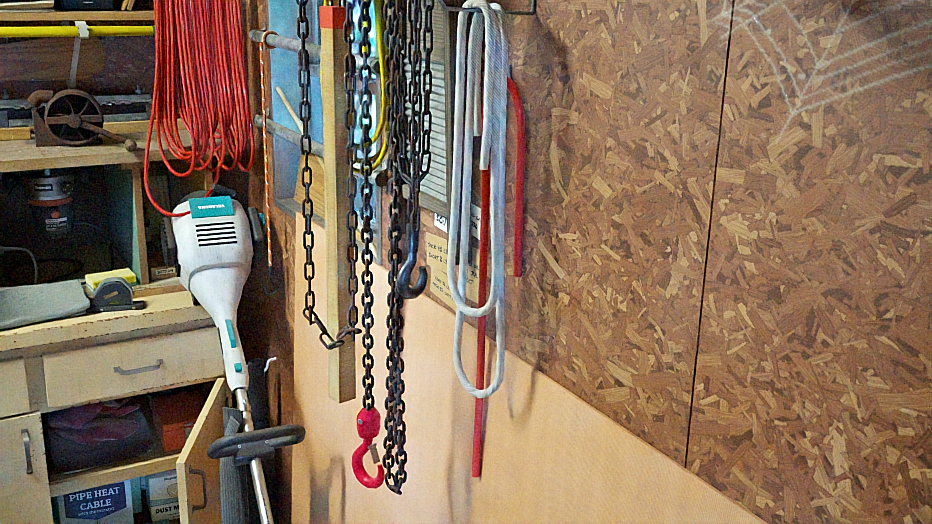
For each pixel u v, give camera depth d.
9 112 2.518
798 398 0.965
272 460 2.594
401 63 1.329
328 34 1.577
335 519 2.161
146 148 2.270
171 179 2.833
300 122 2.179
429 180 1.571
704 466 1.102
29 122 2.531
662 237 1.115
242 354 2.203
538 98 1.303
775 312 0.977
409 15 1.320
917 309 0.834
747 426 1.033
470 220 1.500
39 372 2.309
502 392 1.468
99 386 2.369
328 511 2.197
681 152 1.068
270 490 2.614
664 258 1.116
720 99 1.006
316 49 1.916
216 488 2.440
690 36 1.033
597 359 1.260
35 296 2.348
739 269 1.013
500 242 1.324
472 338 1.536
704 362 1.080
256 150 2.461
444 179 1.524
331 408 2.125
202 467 2.279
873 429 0.891
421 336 1.698
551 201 1.307
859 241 0.877
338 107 1.608
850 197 0.879
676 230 1.092
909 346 0.846
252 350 2.742
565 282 1.302
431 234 1.639
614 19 1.141
